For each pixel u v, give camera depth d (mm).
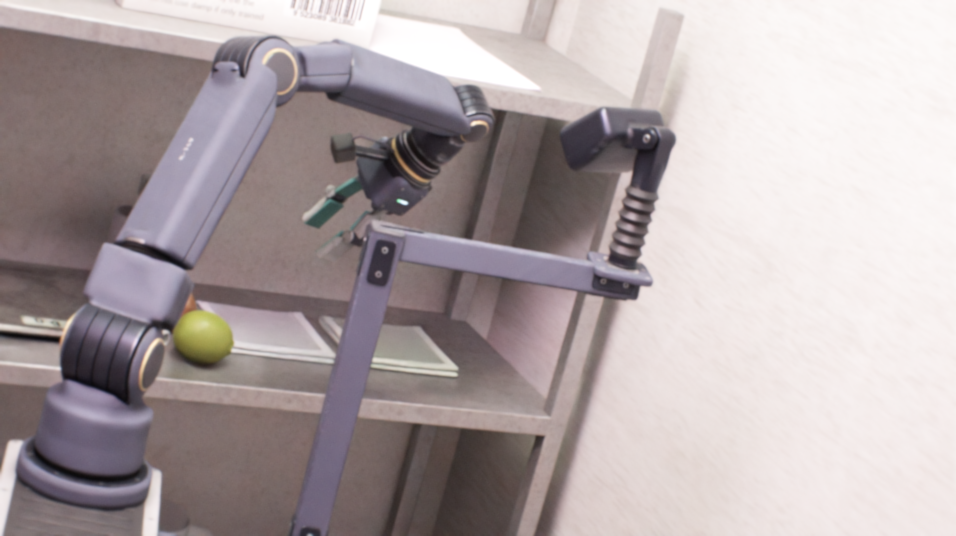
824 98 2563
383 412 2787
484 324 3222
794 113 2612
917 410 2351
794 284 2573
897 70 2448
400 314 3129
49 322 2684
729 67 2746
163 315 2221
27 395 2997
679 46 2855
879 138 2463
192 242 2251
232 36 2579
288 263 3073
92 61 2872
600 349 2942
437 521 3301
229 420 3123
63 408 2212
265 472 3172
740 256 2677
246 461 3155
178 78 2923
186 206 2244
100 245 2962
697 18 2825
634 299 2260
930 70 2397
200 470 3133
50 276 2843
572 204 3053
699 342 2734
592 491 2918
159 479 2336
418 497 3281
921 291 2368
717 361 2695
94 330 2204
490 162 3115
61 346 2216
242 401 2708
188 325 2708
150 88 2914
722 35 2769
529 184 3169
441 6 3027
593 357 2956
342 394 2207
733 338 2670
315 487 2233
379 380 2849
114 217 2880
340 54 2374
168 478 3118
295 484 3197
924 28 2415
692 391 2735
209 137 2275
